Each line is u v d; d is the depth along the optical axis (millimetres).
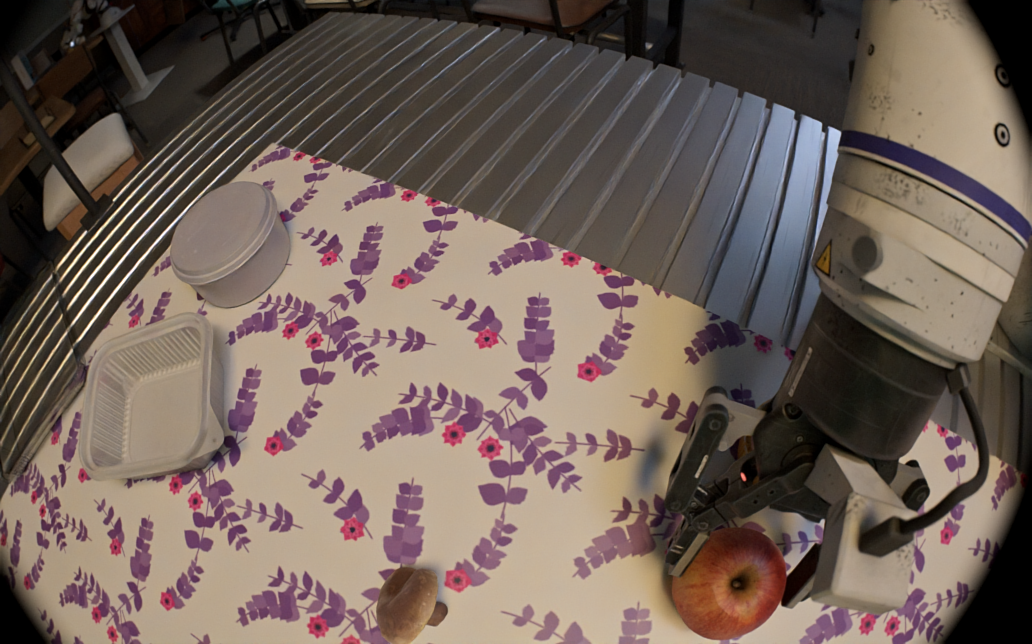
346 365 380
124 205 564
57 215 1137
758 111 507
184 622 268
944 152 103
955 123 97
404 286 416
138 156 1623
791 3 2618
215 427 312
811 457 180
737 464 222
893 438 141
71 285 492
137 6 3164
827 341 163
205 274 377
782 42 2262
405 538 304
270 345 398
